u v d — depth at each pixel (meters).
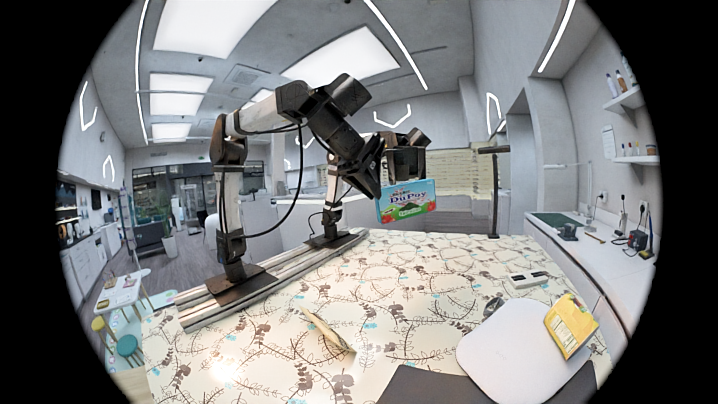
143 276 1.452
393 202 0.388
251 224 2.309
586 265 0.263
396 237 0.936
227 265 0.412
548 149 0.895
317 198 1.327
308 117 0.296
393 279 0.533
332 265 0.665
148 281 1.403
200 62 1.975
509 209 2.052
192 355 0.176
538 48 0.502
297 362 0.239
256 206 2.379
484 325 0.245
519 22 0.525
